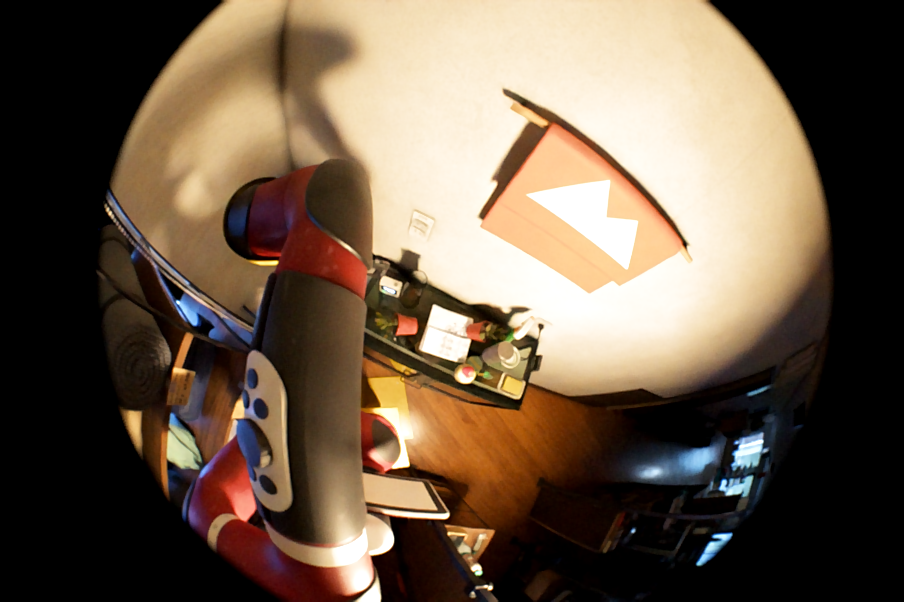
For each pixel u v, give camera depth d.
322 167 0.154
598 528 0.763
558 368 1.375
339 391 0.116
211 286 0.477
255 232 0.164
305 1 0.138
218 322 0.329
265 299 0.109
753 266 0.288
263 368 0.090
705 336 0.594
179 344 0.129
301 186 0.146
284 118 0.481
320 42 0.265
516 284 0.813
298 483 0.071
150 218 0.141
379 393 1.529
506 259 0.727
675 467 2.076
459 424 1.630
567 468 1.693
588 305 0.755
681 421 1.707
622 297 0.653
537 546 1.082
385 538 0.148
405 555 0.567
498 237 0.662
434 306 0.975
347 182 0.160
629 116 0.271
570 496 1.245
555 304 0.824
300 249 0.123
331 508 0.076
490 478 1.486
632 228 0.390
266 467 0.067
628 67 0.197
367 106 0.426
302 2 0.138
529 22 0.199
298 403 0.093
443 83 0.348
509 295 0.886
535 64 0.267
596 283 0.608
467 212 0.626
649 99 0.223
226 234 0.164
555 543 1.222
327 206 0.139
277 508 0.055
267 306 0.109
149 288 0.110
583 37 0.189
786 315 0.235
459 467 1.468
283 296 0.108
